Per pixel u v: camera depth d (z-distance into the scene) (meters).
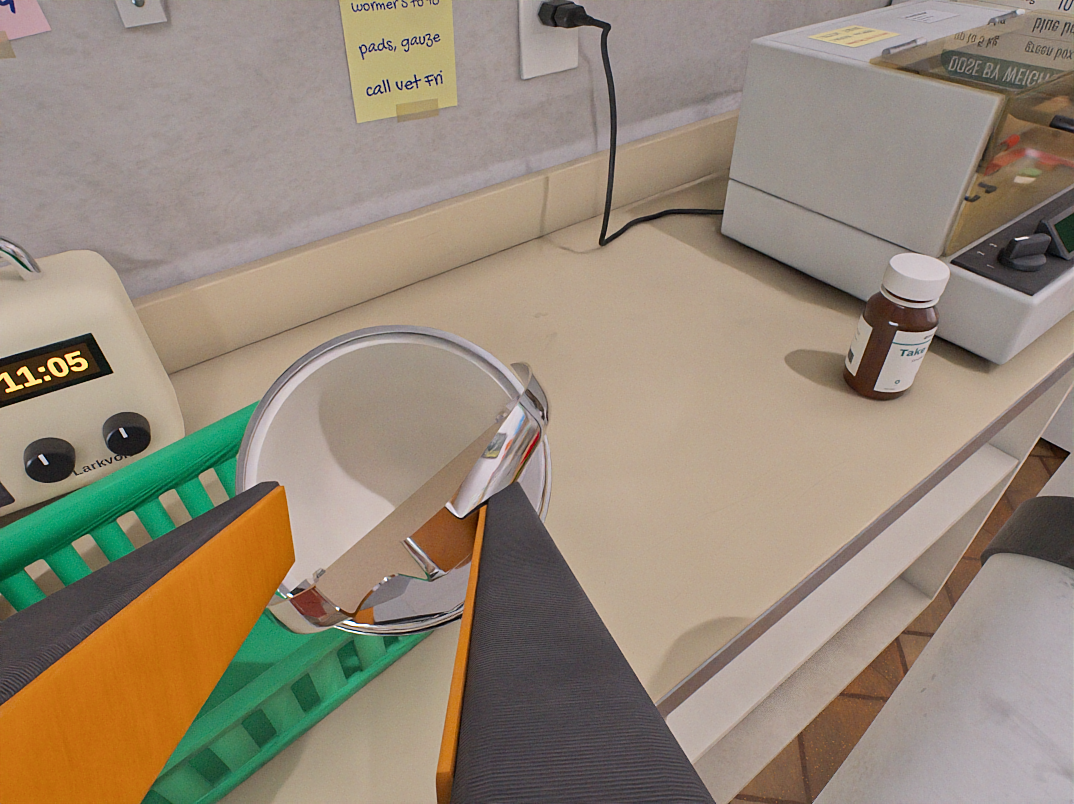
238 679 0.371
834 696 1.166
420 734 0.349
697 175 0.874
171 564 0.087
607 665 0.056
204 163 0.542
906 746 0.172
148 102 0.497
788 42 0.598
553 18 0.630
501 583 0.074
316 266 0.616
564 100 0.722
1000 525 1.557
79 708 0.065
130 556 0.089
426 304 0.663
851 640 1.244
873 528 0.452
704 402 0.542
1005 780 0.149
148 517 0.394
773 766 1.173
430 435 0.220
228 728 0.287
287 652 0.382
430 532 0.099
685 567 0.423
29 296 0.393
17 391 0.402
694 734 0.745
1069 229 0.557
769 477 0.479
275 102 0.550
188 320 0.571
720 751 1.102
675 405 0.540
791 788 1.146
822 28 0.636
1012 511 1.588
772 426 0.519
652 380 0.565
